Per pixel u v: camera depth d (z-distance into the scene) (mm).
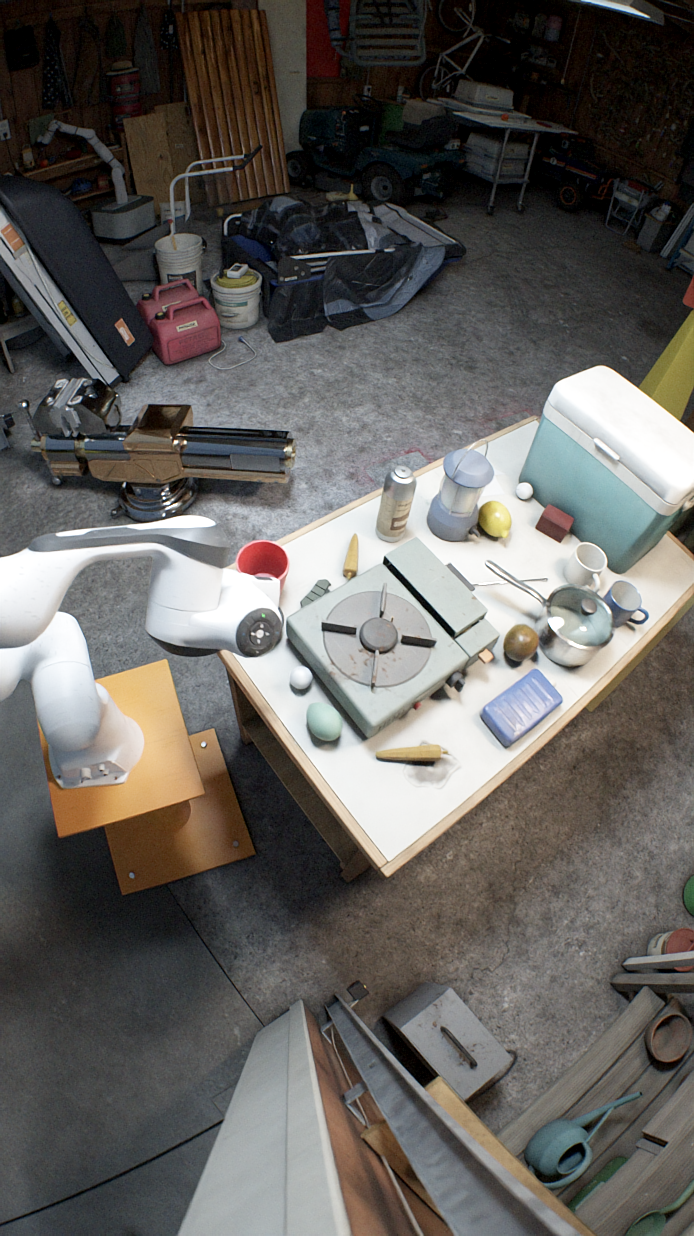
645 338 3745
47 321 2815
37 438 2194
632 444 1086
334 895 1644
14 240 1877
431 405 2928
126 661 2008
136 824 1693
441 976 1523
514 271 4091
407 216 3707
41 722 829
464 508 1232
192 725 1904
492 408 2970
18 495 2396
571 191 5250
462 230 4518
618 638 1205
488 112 4116
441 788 1001
